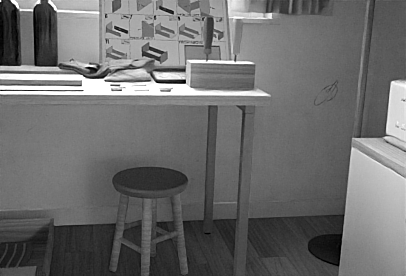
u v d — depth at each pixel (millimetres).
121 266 1841
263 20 2086
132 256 1915
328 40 2190
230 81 1596
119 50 1797
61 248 1953
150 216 1666
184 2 1885
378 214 1439
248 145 1571
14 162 2063
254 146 2232
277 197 2303
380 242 1430
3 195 2084
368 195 1491
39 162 2081
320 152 2294
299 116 2240
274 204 2294
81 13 1955
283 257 1953
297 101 2223
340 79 2237
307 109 2239
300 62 2188
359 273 1543
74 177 2120
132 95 1435
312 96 2231
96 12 1972
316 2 2064
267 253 1979
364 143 1526
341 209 2360
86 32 2007
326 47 2195
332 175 2329
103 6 1826
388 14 2142
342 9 2172
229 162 2227
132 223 1809
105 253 1929
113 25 1815
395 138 1537
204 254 1952
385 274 1407
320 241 2072
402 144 1474
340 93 2251
